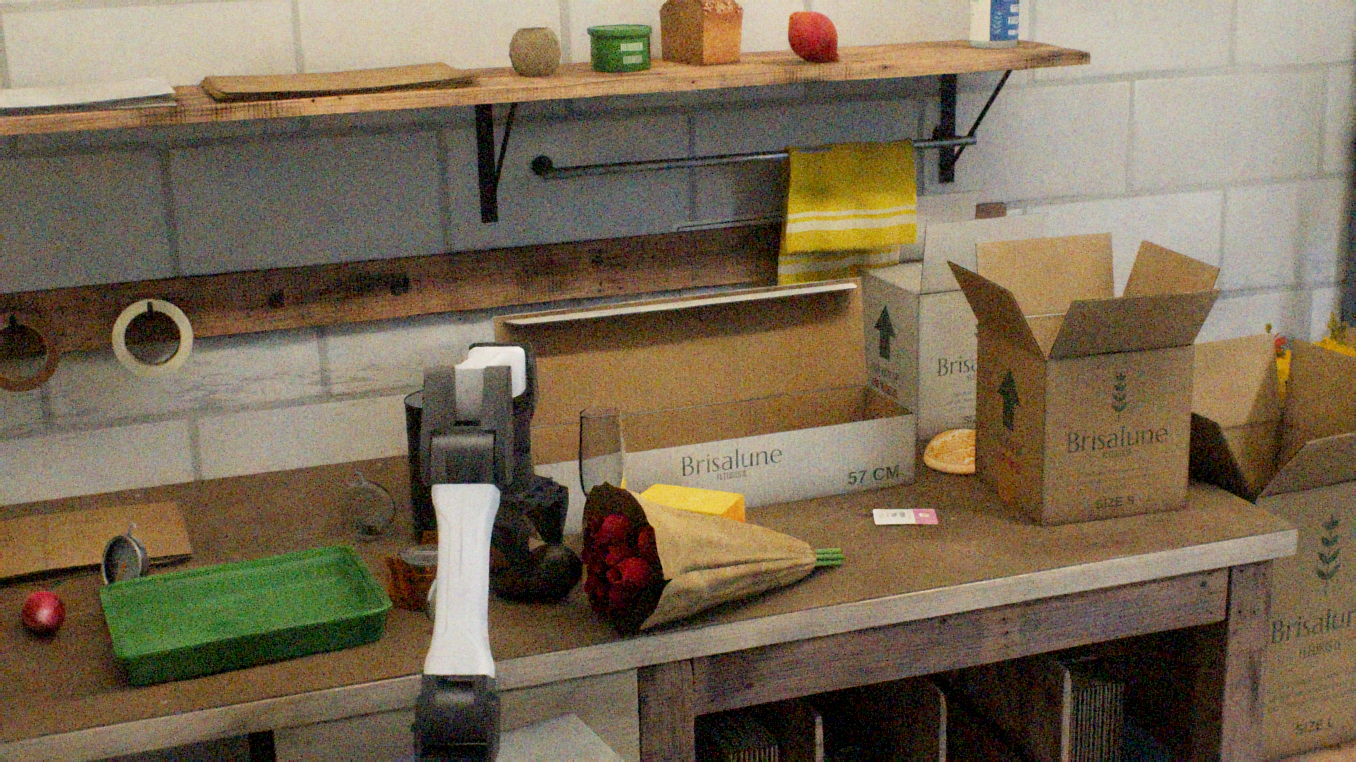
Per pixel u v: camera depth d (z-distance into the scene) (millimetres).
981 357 2514
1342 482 2731
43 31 2430
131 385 2586
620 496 2103
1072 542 2321
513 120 2678
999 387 2464
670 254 2789
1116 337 2312
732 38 2595
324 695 1959
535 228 2728
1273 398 2839
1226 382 2804
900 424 2523
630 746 2125
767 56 2699
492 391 1853
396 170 2636
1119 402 2358
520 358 2041
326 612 2148
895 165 2785
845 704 2676
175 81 2502
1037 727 2503
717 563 2081
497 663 2019
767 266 2849
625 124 2735
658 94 2741
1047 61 2654
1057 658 2627
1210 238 3142
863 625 2168
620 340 2534
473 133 2661
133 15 2463
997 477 2498
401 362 2710
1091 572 2262
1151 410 2374
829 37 2565
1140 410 2370
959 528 2380
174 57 2494
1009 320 2358
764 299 2602
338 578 2245
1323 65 3134
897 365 2772
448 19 2607
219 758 1958
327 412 2691
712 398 2591
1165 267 2474
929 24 2862
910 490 2530
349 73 2520
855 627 2165
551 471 2354
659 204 2786
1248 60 3078
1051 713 2459
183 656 1974
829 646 2201
